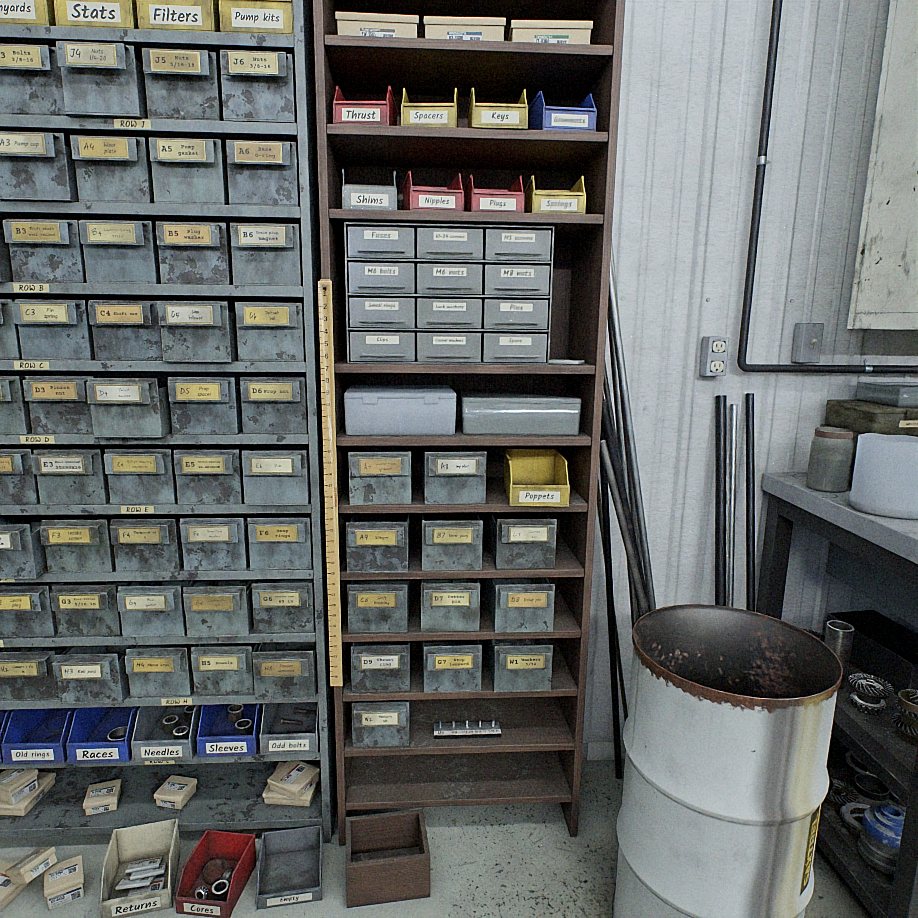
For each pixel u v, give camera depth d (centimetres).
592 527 150.1
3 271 131.6
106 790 167.2
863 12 158.6
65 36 124.2
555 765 176.3
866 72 161.3
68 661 146.6
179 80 127.3
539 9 145.0
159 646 170.5
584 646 156.2
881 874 144.8
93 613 149.2
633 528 155.5
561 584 176.7
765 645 141.2
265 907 145.9
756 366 170.1
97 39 124.7
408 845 161.6
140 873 151.4
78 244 132.6
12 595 144.5
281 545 148.0
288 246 132.2
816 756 115.0
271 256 134.7
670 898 123.2
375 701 172.8
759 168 160.0
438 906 147.0
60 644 149.4
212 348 135.9
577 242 158.5
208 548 147.3
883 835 142.0
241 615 149.6
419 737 163.6
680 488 180.5
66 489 142.4
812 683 131.4
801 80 160.4
